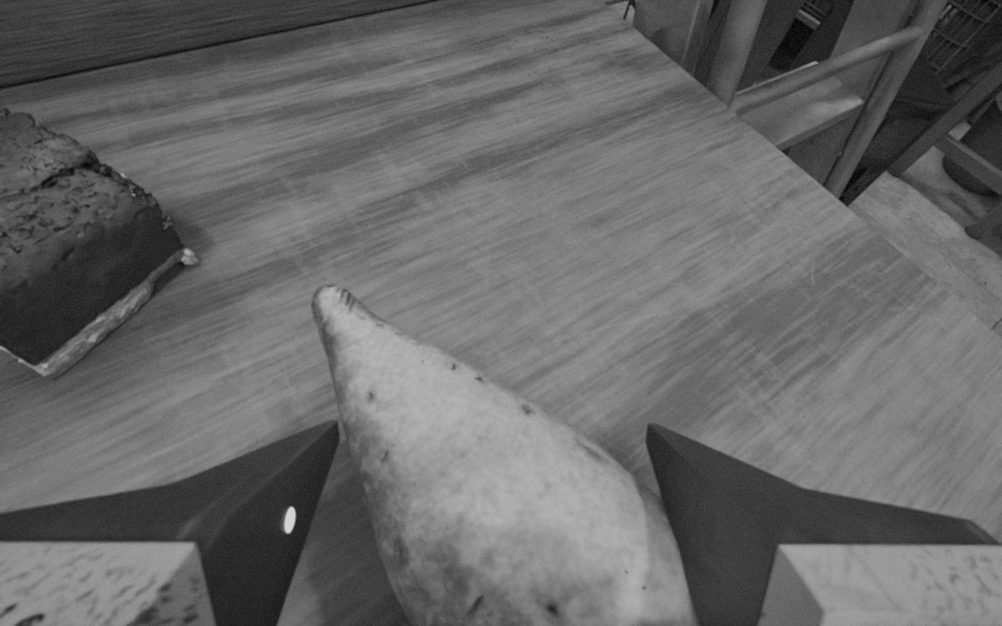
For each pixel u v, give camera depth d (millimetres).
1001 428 224
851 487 199
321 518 165
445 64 299
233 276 205
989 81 1433
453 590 105
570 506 109
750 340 228
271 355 190
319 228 224
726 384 214
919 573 68
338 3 296
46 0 222
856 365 230
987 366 242
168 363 183
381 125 264
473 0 340
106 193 163
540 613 101
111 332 186
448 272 222
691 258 249
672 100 315
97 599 61
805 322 239
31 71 238
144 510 80
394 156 254
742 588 82
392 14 317
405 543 112
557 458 117
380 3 310
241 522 82
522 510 108
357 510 167
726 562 88
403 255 223
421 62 296
